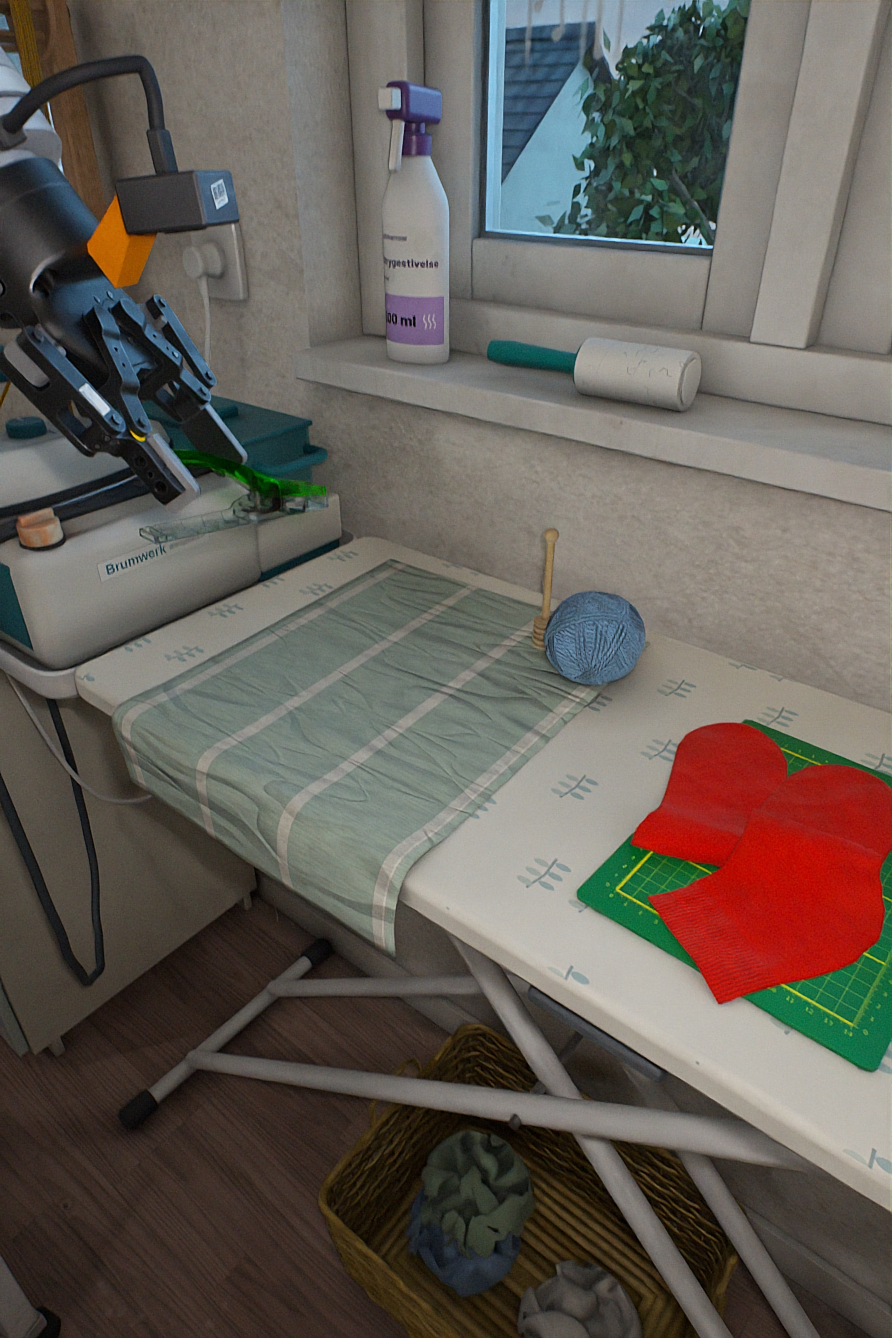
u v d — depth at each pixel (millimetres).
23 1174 1241
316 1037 1429
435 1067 1182
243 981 1523
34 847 1210
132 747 669
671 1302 1099
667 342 793
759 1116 408
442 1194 1123
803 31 655
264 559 911
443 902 509
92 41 980
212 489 843
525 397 785
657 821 536
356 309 1005
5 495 747
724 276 767
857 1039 427
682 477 750
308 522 944
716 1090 419
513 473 864
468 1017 1381
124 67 369
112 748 1259
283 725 655
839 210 673
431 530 972
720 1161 1135
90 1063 1389
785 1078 412
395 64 846
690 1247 1099
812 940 476
